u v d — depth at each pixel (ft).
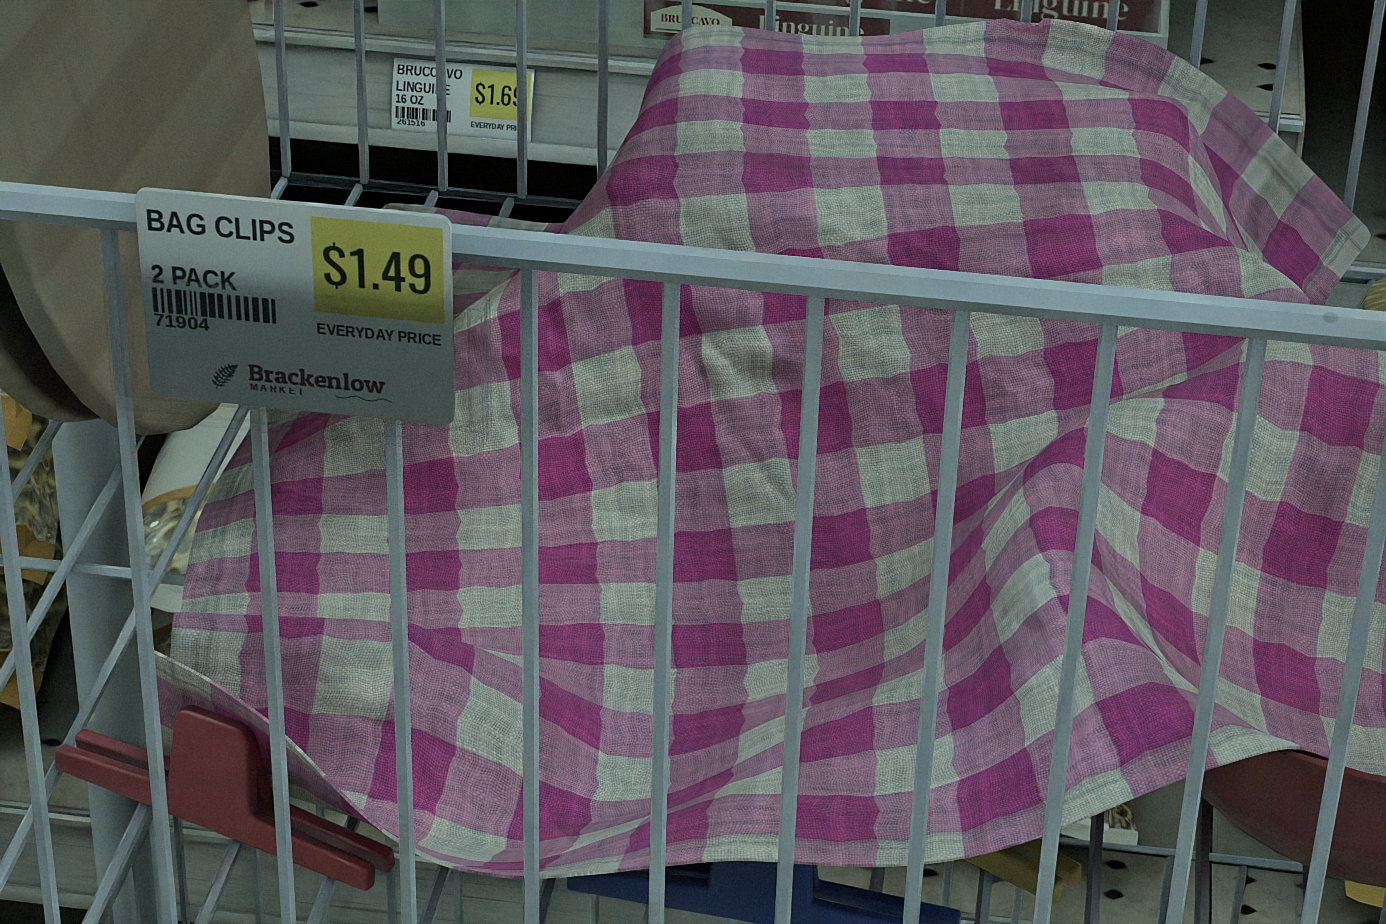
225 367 1.811
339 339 1.789
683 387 2.755
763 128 2.858
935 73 2.973
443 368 1.789
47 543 4.254
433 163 5.735
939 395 2.719
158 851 2.100
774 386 2.744
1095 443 1.816
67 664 4.509
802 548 1.887
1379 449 2.552
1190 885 4.156
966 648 2.380
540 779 2.405
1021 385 2.706
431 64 3.961
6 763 4.312
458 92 3.962
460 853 2.335
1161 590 2.454
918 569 2.601
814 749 2.337
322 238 1.754
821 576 2.651
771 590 2.648
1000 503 2.516
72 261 2.582
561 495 2.753
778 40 3.049
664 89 2.946
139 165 2.738
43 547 4.242
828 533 2.686
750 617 2.619
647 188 2.774
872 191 2.759
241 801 2.342
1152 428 2.507
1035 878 2.323
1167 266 2.689
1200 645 2.448
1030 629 2.306
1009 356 2.710
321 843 2.328
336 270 1.764
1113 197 2.748
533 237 1.802
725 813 2.242
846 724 2.356
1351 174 3.099
